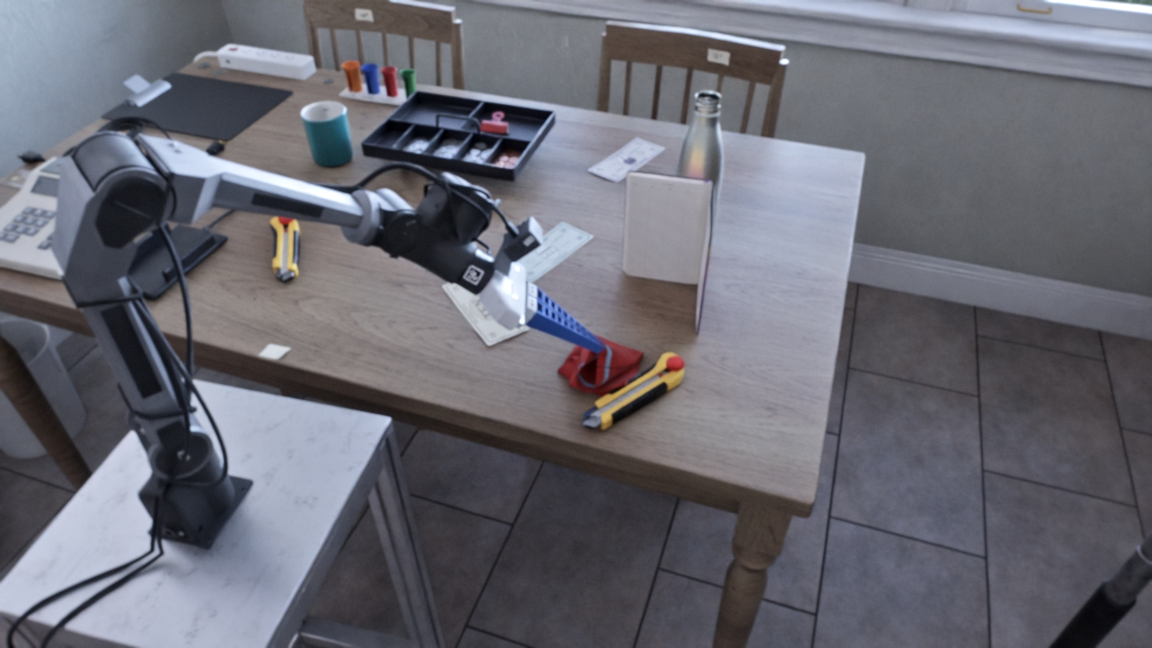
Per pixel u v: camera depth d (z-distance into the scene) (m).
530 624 1.598
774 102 1.615
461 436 1.126
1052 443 1.940
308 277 1.229
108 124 1.595
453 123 1.521
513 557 1.712
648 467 0.967
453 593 1.649
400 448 1.938
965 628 1.586
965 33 1.844
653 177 1.103
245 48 1.802
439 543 1.738
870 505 1.807
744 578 1.098
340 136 1.443
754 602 1.127
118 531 0.880
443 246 0.904
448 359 1.092
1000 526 1.764
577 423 1.004
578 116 1.621
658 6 2.073
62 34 2.041
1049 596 1.637
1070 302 2.221
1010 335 2.232
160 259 1.242
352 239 0.830
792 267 1.243
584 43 2.221
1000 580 1.665
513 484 1.856
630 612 1.616
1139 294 2.153
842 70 2.035
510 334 1.126
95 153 0.646
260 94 1.696
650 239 1.172
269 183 0.735
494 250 1.279
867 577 1.672
